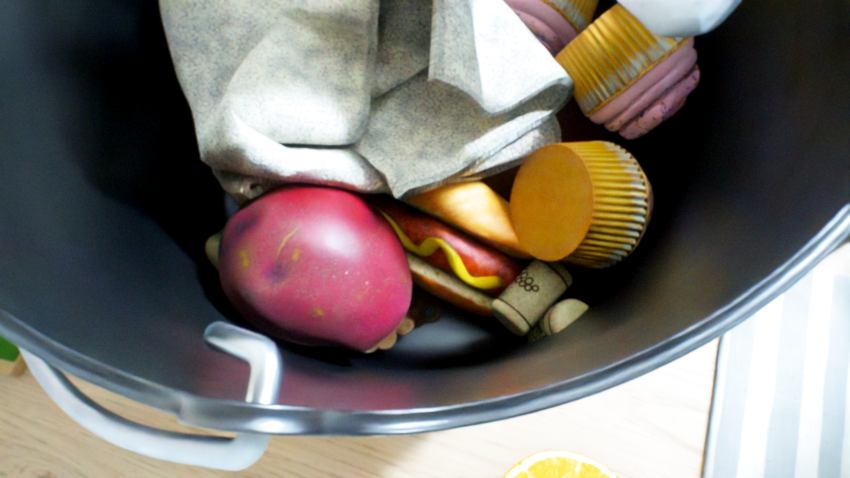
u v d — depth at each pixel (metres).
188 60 0.321
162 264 0.293
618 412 0.361
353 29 0.296
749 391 0.359
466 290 0.342
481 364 0.321
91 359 0.152
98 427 0.158
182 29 0.315
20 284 0.183
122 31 0.325
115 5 0.319
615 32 0.290
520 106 0.321
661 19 0.202
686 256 0.244
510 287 0.330
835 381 0.358
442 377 0.265
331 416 0.129
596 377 0.148
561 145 0.303
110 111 0.314
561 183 0.302
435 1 0.267
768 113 0.252
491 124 0.319
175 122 0.369
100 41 0.312
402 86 0.331
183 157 0.374
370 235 0.293
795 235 0.173
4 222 0.206
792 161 0.215
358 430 0.137
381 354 0.367
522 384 0.180
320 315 0.284
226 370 0.200
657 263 0.276
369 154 0.302
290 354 0.295
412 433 0.144
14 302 0.168
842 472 0.344
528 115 0.318
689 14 0.197
